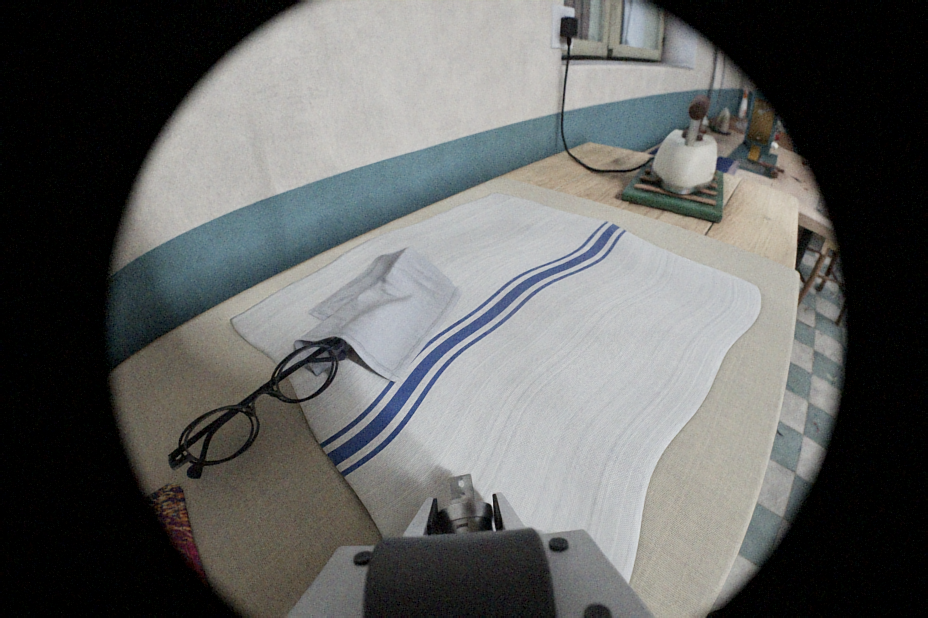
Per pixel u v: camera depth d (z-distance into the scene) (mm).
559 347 269
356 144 410
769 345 259
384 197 479
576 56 930
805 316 1526
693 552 154
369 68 372
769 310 293
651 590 144
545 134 691
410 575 68
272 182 357
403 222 465
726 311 292
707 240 397
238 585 148
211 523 173
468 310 310
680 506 173
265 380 257
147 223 276
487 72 503
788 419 1104
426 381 250
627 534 163
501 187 551
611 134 916
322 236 436
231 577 151
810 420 1084
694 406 220
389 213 499
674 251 377
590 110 777
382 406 234
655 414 218
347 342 244
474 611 63
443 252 394
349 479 194
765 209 504
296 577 154
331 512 181
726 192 558
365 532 173
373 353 258
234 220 344
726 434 203
